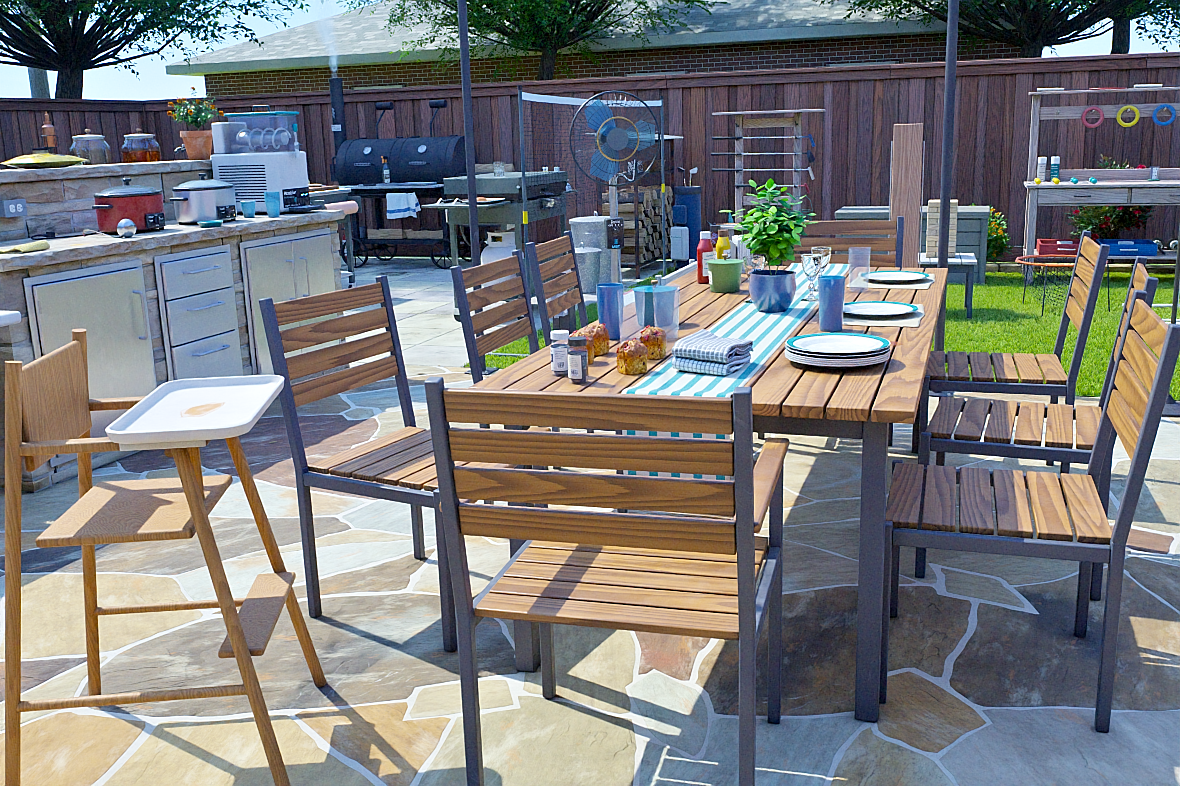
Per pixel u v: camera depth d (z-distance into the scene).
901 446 4.489
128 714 2.559
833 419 2.240
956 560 3.307
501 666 2.735
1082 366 5.793
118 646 2.904
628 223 9.774
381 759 2.340
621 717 2.482
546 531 1.917
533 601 2.060
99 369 4.460
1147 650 2.711
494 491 1.913
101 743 2.433
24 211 4.765
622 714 2.496
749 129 10.667
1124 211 9.147
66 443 2.052
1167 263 9.703
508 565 2.275
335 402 5.534
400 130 11.931
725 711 2.491
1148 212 9.669
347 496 4.079
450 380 5.955
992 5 16.291
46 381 2.159
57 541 2.099
